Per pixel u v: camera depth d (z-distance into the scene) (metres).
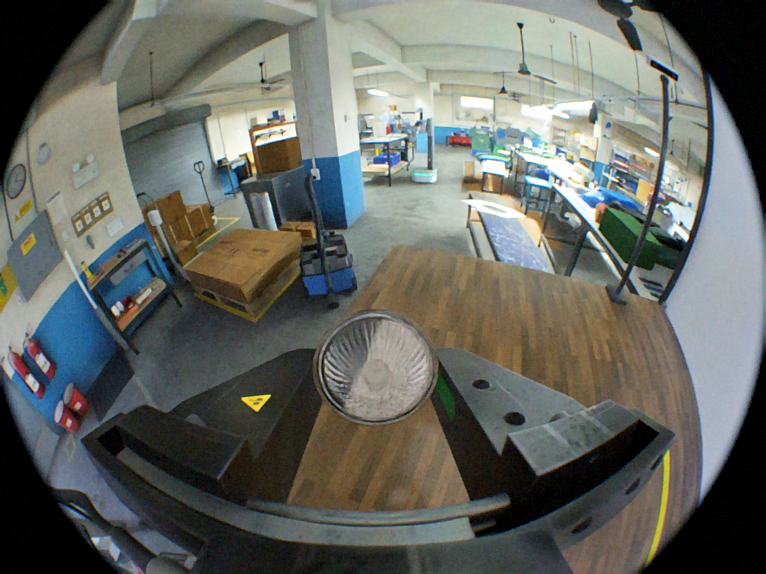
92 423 0.684
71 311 0.841
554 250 2.283
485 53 2.949
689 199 3.170
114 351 1.356
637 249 0.332
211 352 1.482
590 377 0.289
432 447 0.261
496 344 0.382
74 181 0.648
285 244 1.981
